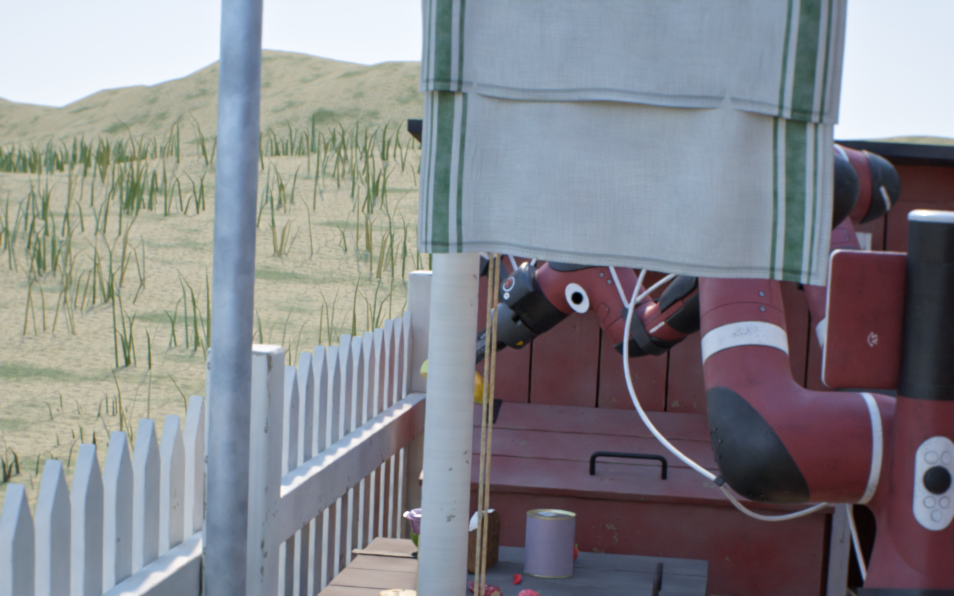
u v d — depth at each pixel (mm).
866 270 2333
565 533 2992
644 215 2072
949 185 3425
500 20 2084
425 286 4097
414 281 4099
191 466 2496
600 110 2071
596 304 2923
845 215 2628
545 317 2977
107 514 2185
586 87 2059
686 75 2020
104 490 2182
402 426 3792
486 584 2830
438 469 2382
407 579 2944
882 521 2383
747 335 2415
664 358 3548
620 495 3297
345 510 3504
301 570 3170
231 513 2234
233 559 2244
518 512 3342
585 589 2926
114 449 2194
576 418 3530
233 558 2243
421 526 2412
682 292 2810
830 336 2344
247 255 2195
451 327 2355
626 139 2065
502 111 2105
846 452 2364
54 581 1993
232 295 2196
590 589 2927
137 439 2297
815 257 2007
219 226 2189
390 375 3871
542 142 2083
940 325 2297
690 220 2043
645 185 2066
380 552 3124
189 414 2505
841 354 2346
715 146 2020
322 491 3083
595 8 2043
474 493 3348
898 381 2349
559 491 3311
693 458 3394
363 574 2966
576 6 2050
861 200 3073
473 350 2375
